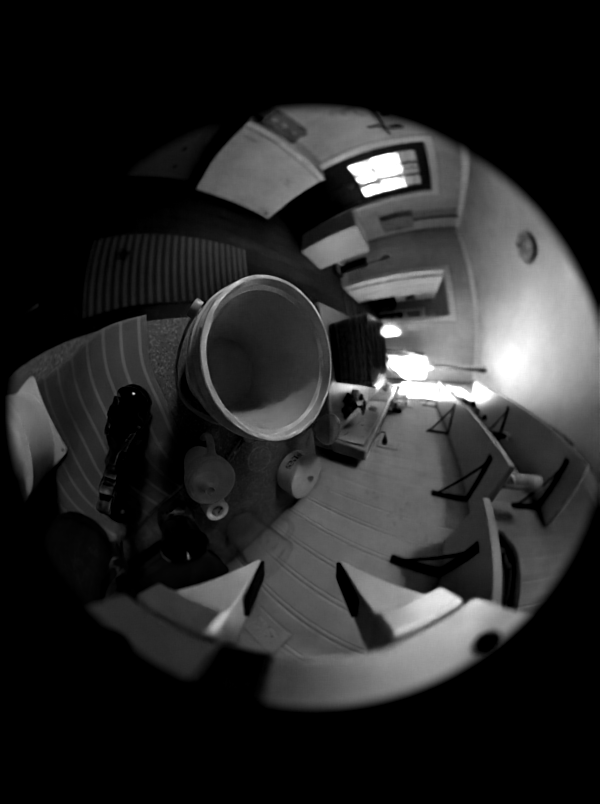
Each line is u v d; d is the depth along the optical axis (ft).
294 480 1.233
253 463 1.117
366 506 1.422
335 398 2.147
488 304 3.026
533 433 0.714
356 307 10.587
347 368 1.884
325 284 6.614
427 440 2.323
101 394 0.298
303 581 0.757
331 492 1.707
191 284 2.197
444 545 0.712
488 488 0.714
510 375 2.512
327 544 1.077
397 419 3.353
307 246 4.360
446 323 5.555
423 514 1.119
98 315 0.811
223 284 2.817
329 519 1.345
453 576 0.367
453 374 6.234
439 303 11.026
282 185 1.519
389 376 7.508
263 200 2.000
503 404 1.540
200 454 0.598
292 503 1.603
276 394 0.823
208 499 0.525
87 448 0.227
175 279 1.864
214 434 0.843
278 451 1.341
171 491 0.597
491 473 0.739
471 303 4.199
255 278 0.302
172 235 1.278
